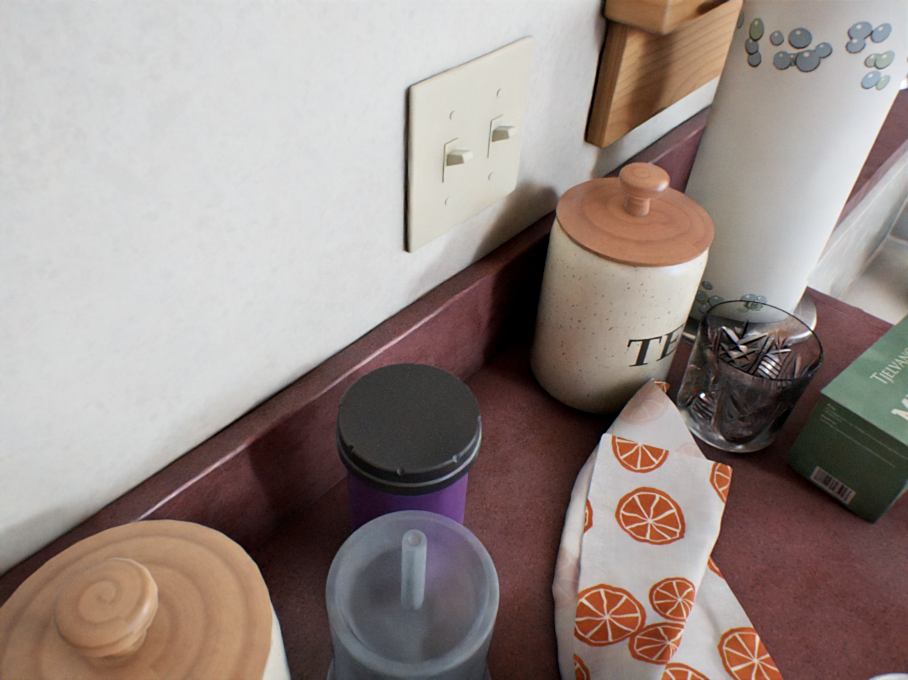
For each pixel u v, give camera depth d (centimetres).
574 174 62.5
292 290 42.1
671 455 52.0
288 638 44.0
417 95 41.3
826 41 48.4
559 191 61.9
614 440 52.2
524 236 59.0
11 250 28.7
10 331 30.3
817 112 51.2
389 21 38.0
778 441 56.8
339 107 38.2
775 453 55.9
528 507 51.4
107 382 35.3
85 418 35.3
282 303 42.0
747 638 44.8
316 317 44.9
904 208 122.3
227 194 35.3
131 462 39.0
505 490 52.4
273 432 43.6
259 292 40.1
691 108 75.6
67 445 35.3
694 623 45.4
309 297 43.5
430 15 40.1
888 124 99.3
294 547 48.5
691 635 44.9
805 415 58.9
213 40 31.0
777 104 52.1
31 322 30.8
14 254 28.9
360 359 47.7
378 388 40.4
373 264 46.8
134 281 33.7
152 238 33.3
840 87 49.9
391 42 38.8
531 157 55.6
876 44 48.0
